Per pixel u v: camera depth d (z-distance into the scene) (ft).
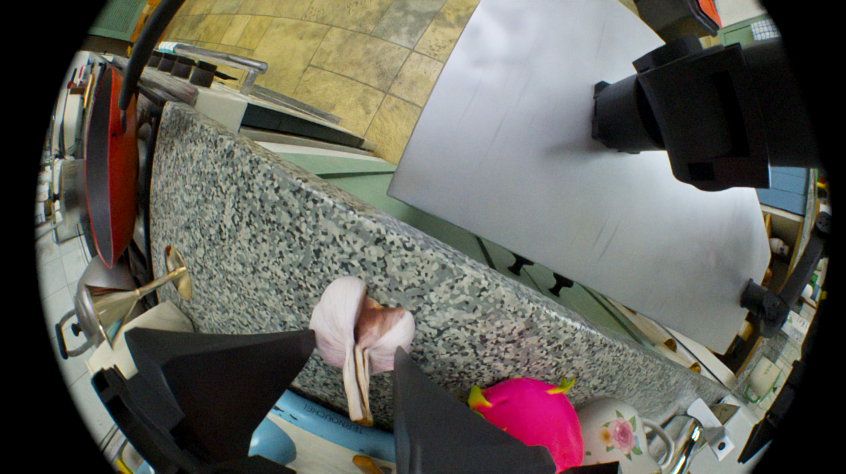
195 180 0.395
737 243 0.559
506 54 0.499
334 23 2.684
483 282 0.417
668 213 0.568
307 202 0.395
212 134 0.366
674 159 0.261
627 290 0.644
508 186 0.587
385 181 1.571
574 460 0.238
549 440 0.267
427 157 0.580
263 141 0.986
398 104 3.030
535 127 0.545
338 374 0.499
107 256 0.353
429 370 0.475
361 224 0.400
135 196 0.384
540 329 0.437
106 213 0.394
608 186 0.567
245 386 0.168
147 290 0.332
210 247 0.436
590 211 0.589
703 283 0.624
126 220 0.351
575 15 0.439
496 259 1.006
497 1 0.453
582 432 0.389
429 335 0.450
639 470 0.203
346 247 0.412
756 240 0.534
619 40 0.442
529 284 0.901
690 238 0.581
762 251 0.542
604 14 0.421
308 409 0.456
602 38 0.450
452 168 0.584
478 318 0.434
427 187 0.598
